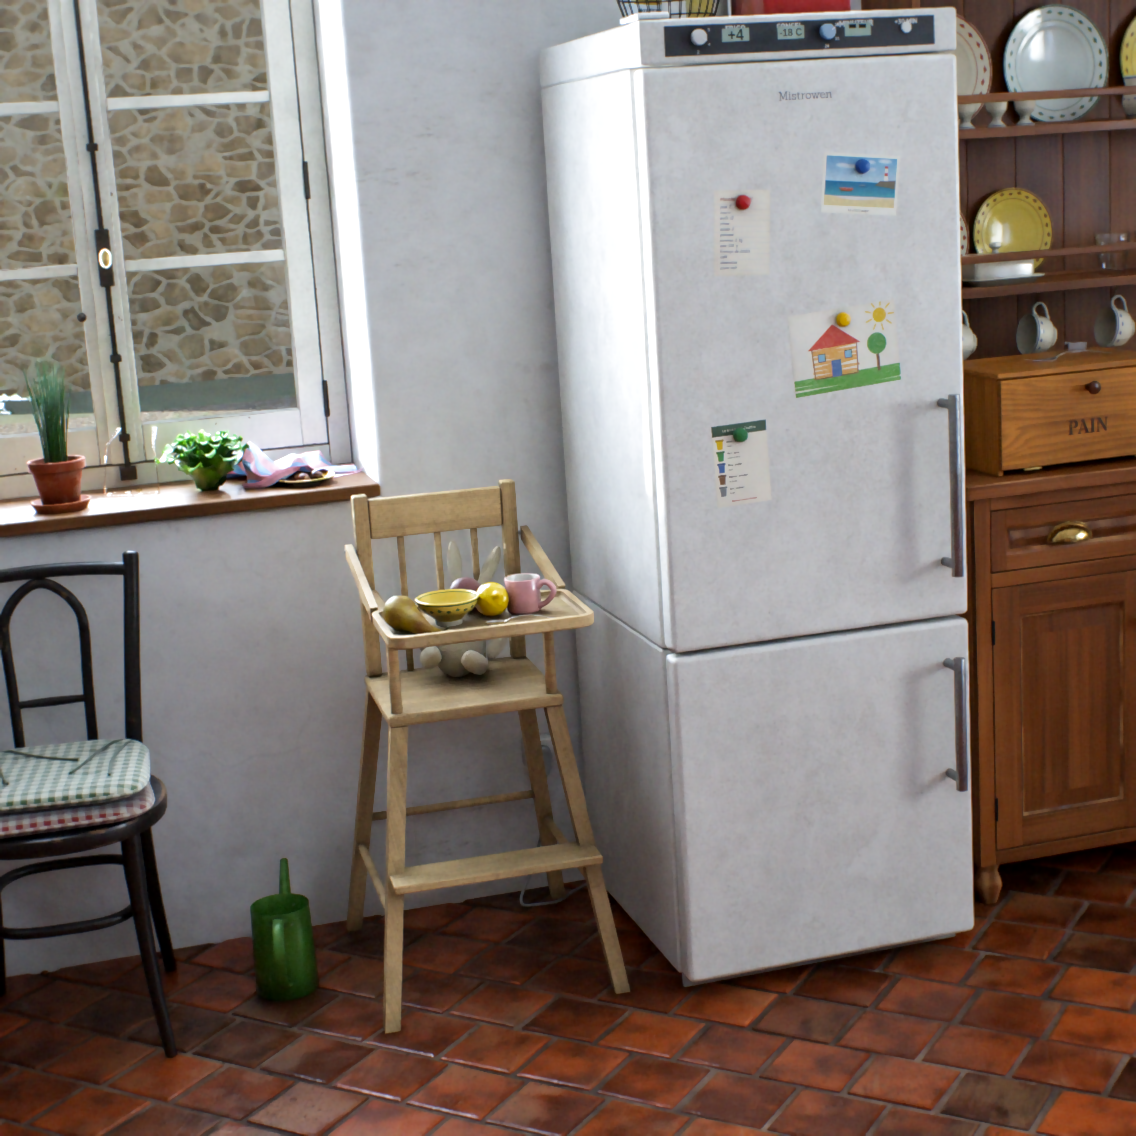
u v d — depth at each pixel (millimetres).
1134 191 4269
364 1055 3422
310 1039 3497
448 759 4056
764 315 3333
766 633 3445
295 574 3888
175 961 3843
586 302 3662
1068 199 4225
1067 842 3926
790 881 3551
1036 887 3992
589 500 3804
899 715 3554
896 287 3396
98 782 3378
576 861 3522
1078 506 3792
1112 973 3555
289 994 3664
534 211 3895
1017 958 3661
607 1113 3151
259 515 3846
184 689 3865
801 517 3423
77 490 3783
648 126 3213
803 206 3317
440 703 3555
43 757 3543
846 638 3495
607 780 3918
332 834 4012
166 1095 3314
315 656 3932
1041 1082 3168
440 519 3742
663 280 3268
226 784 3926
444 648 3697
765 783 3499
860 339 3393
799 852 3545
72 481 3763
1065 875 4060
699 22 3208
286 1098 3272
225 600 3857
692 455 3341
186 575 3825
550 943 3863
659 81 3203
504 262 3896
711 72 3226
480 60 3808
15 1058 3497
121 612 3801
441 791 4064
